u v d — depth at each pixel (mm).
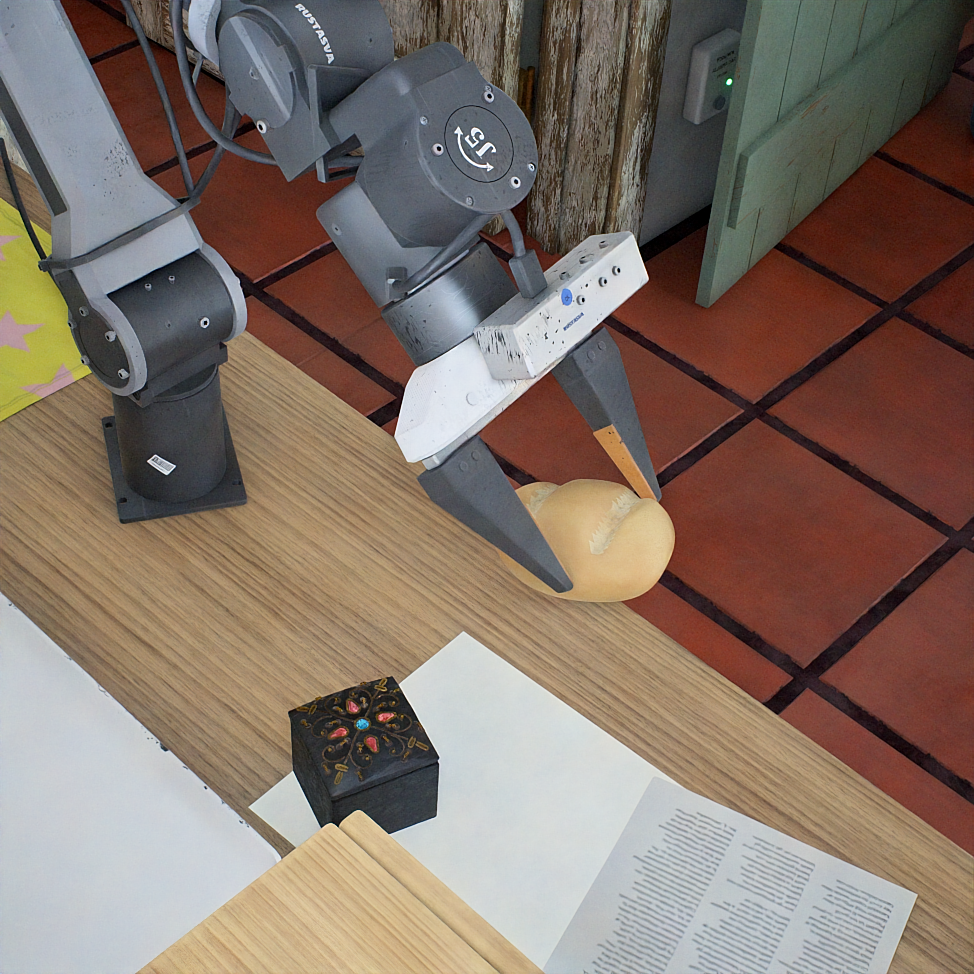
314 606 982
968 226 2868
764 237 2720
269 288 2648
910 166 2997
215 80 3085
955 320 2679
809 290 2716
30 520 1019
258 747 907
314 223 2778
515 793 894
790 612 2213
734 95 2397
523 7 2505
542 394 2499
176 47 752
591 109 2532
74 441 1071
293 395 1113
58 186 924
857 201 2905
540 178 2691
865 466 2423
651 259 2754
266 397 1110
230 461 1059
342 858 648
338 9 727
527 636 973
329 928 626
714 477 2390
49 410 1090
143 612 972
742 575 2256
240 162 2894
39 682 925
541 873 860
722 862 869
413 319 743
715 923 843
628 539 765
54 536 1011
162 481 1018
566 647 969
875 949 838
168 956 615
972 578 2274
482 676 950
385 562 1010
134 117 2977
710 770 912
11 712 909
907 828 891
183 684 935
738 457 2423
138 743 890
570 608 991
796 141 2593
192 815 866
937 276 2767
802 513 2347
